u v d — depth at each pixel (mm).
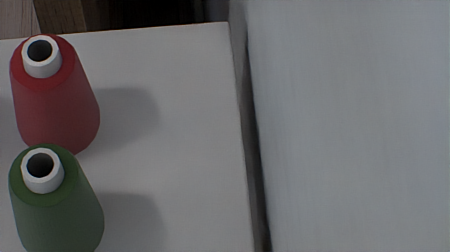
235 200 652
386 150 273
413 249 248
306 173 449
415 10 228
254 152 740
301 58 436
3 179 659
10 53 704
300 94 449
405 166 251
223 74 696
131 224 645
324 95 378
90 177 660
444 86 209
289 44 475
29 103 607
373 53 280
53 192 564
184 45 707
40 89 595
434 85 217
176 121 679
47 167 584
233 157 667
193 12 1547
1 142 672
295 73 461
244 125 823
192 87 691
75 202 572
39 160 572
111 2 1371
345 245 355
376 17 272
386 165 275
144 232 642
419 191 238
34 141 645
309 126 427
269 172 631
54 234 585
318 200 417
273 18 536
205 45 707
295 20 445
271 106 586
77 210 579
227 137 674
